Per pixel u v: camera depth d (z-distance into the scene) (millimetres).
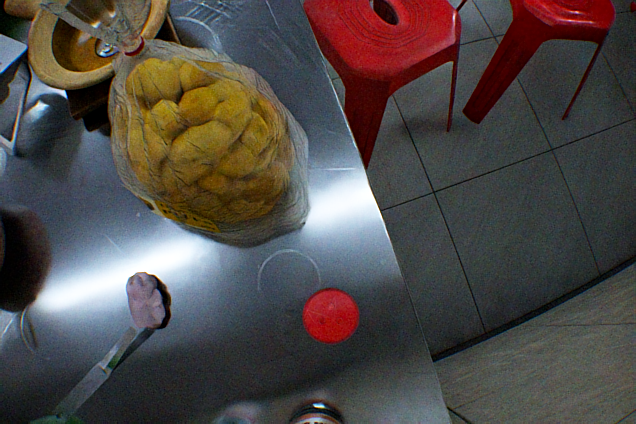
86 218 478
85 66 488
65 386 435
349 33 861
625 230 1209
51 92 517
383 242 466
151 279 445
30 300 458
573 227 1216
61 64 458
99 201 483
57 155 497
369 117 968
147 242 471
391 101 1311
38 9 452
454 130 1288
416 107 1306
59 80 426
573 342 657
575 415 380
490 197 1241
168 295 458
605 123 1289
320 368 439
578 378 482
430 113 1301
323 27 864
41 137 503
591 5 882
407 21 868
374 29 864
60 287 461
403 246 1218
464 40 1358
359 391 433
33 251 471
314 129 495
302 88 506
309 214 474
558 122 1290
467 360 910
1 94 435
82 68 487
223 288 459
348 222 471
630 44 1361
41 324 451
